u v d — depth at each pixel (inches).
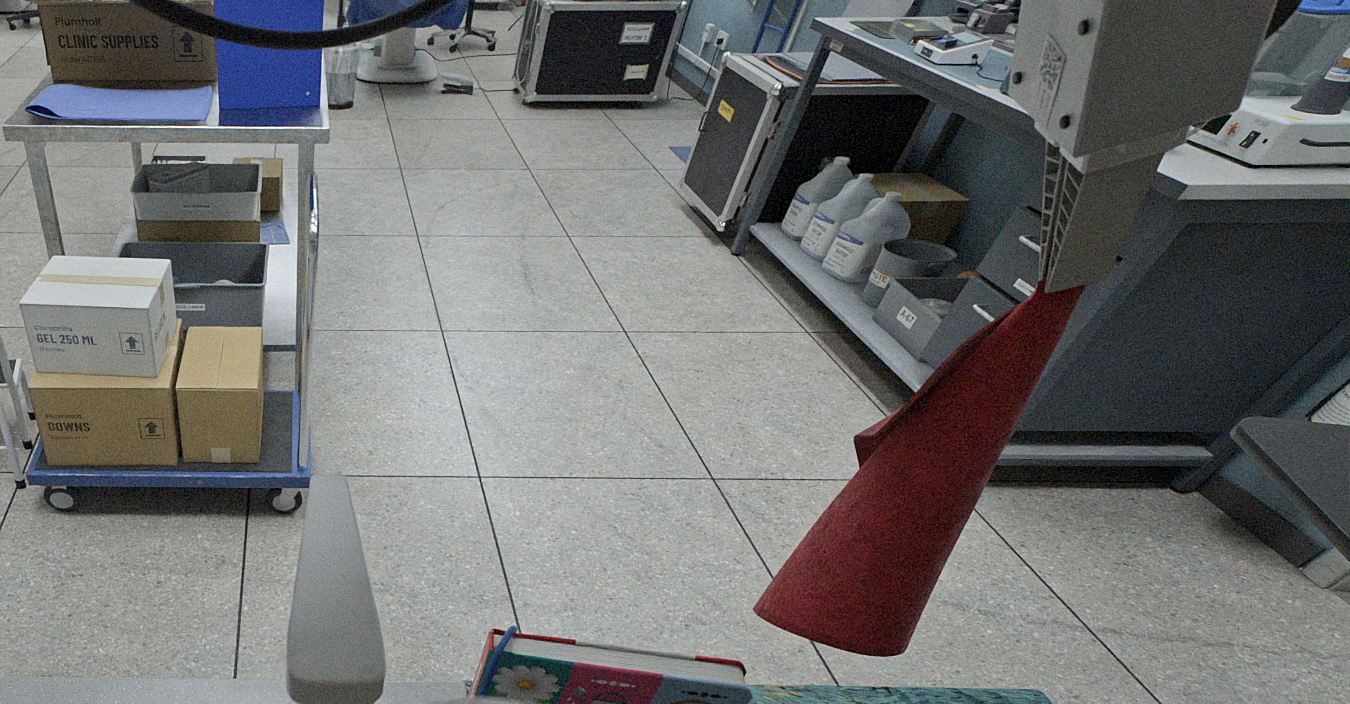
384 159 185.75
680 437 105.97
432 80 235.79
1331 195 72.20
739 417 109.37
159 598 84.58
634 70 207.29
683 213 161.97
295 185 146.48
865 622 24.08
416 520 93.79
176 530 92.41
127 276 83.35
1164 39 13.86
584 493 97.48
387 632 81.23
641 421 108.67
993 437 20.89
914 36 110.27
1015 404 20.39
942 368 20.38
